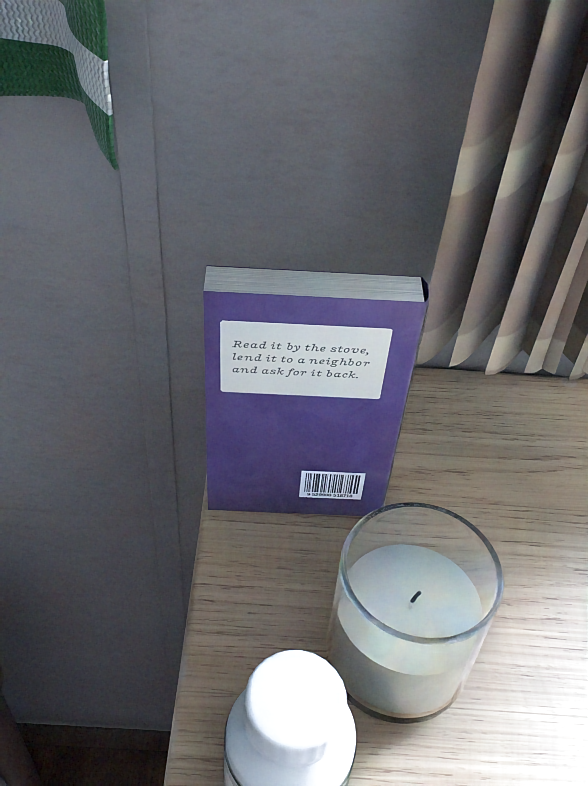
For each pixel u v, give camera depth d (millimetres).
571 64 438
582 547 546
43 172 559
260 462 515
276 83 510
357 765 443
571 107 448
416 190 558
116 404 714
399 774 441
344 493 535
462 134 529
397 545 471
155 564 883
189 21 486
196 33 491
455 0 473
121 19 484
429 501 564
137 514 822
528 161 450
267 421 489
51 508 820
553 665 488
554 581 527
